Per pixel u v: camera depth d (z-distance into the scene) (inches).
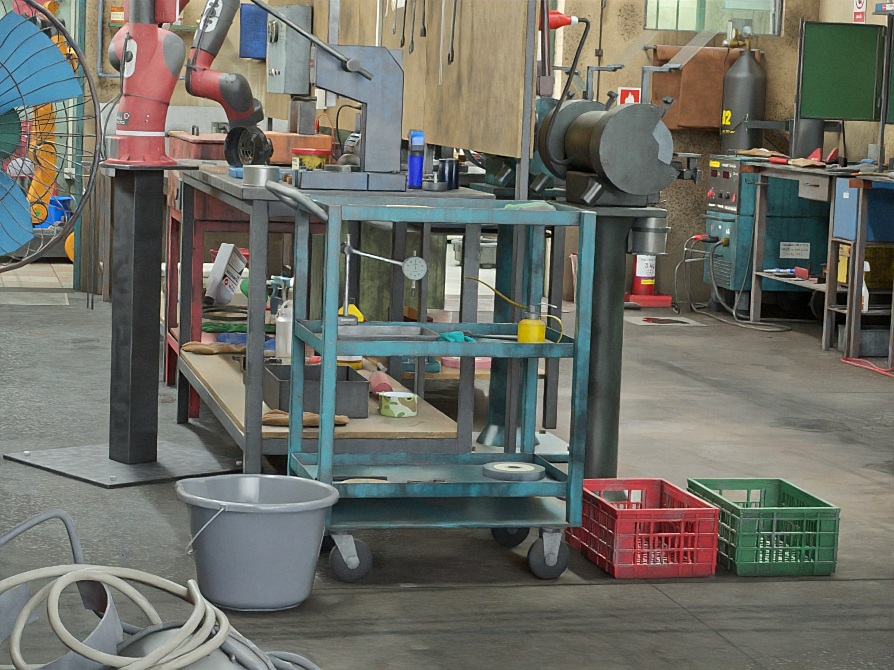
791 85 451.48
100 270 419.95
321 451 183.66
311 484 183.39
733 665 165.20
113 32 417.67
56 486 225.21
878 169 375.89
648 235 220.53
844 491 240.58
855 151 432.22
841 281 383.08
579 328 187.64
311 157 230.93
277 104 349.58
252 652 56.35
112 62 240.01
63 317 378.55
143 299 235.70
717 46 446.61
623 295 220.99
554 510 195.27
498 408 254.86
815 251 421.47
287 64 316.67
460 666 161.87
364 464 201.23
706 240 425.99
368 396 219.64
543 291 450.59
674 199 448.63
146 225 234.84
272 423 212.10
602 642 170.57
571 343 188.94
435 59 237.98
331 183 206.89
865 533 217.65
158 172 235.14
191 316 271.94
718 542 200.92
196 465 237.97
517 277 205.22
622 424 282.62
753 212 417.44
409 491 187.20
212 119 423.00
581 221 187.08
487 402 297.42
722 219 418.35
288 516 173.82
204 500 173.48
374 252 335.56
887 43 373.17
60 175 581.48
